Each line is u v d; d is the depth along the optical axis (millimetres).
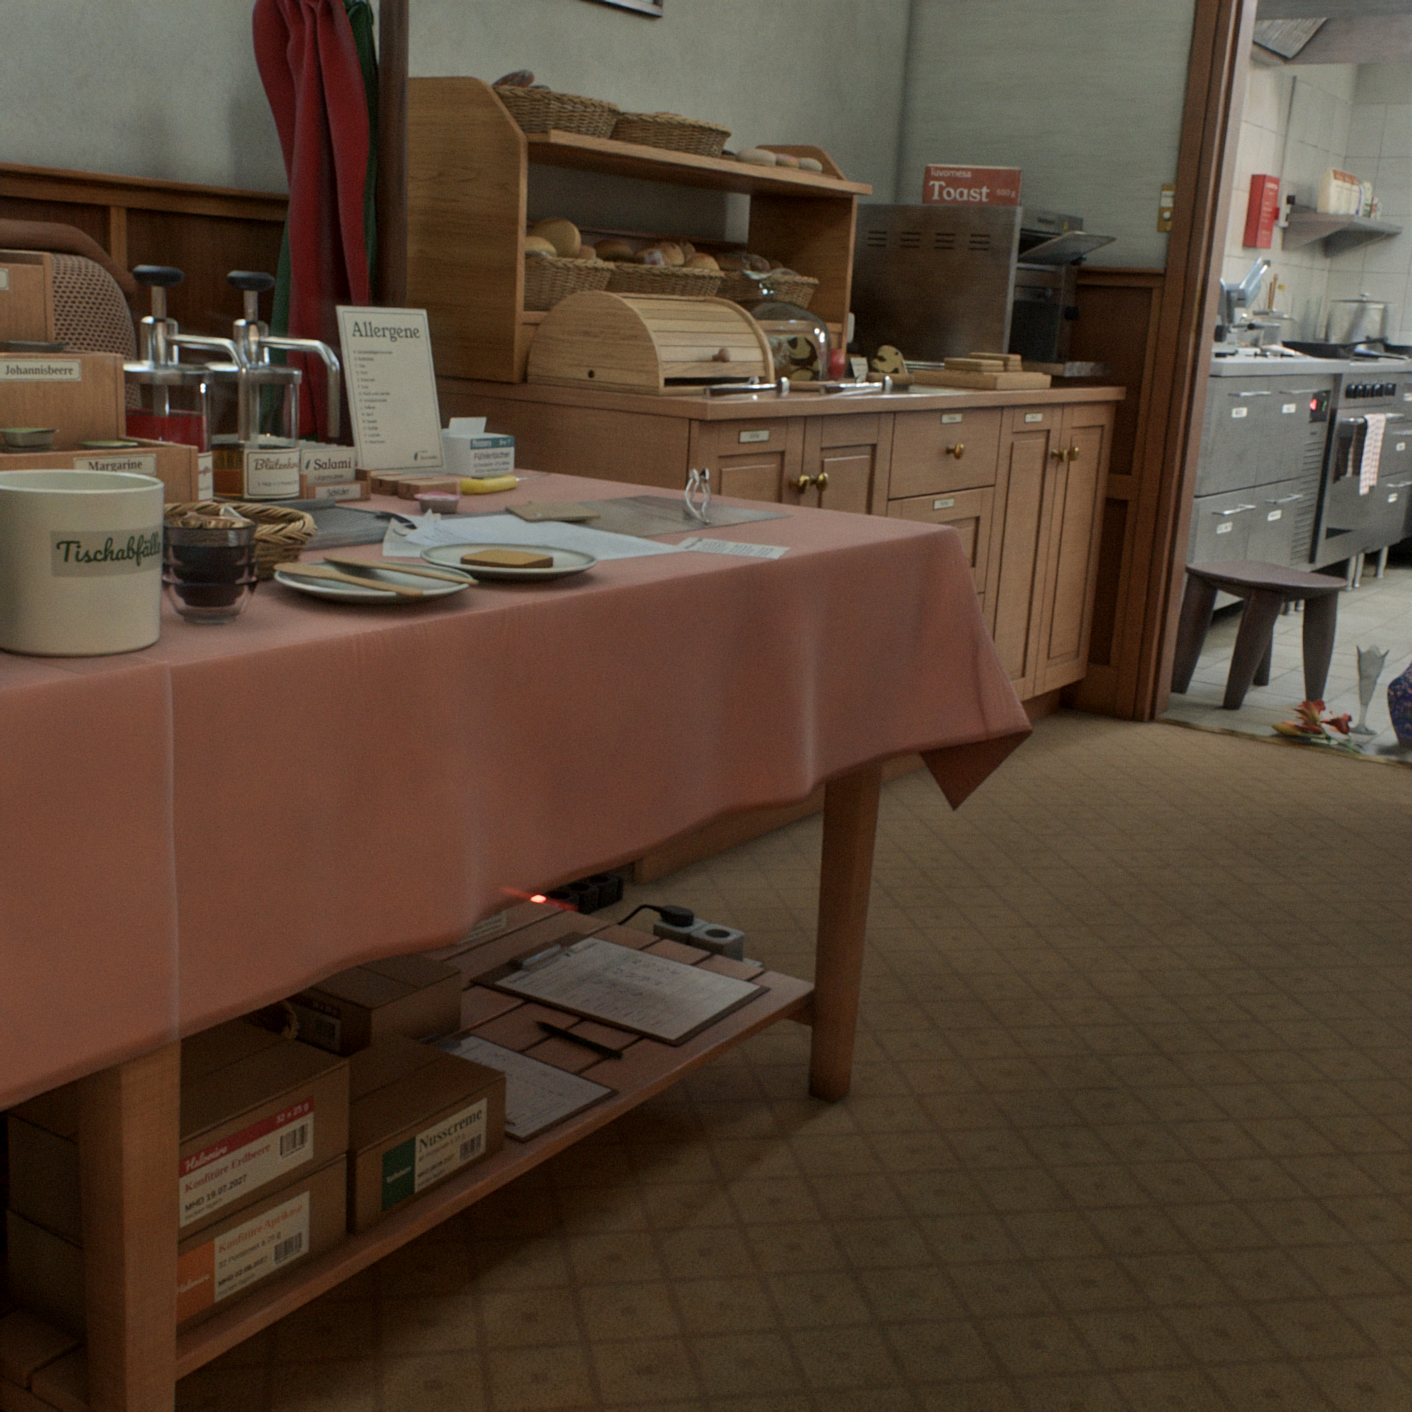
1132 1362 1735
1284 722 4444
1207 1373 1725
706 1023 2122
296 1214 1544
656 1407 1621
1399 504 7197
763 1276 1845
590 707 1550
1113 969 2769
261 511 1570
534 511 1965
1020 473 3922
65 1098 1470
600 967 2273
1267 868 3331
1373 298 8109
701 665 1693
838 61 4289
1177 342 4264
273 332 2775
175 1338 1339
